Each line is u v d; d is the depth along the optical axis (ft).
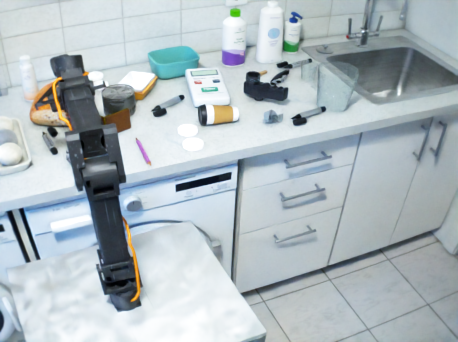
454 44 6.587
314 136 5.113
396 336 6.510
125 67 6.087
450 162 6.688
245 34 5.924
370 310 6.862
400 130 5.827
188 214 5.298
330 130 5.148
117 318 3.606
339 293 7.100
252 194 5.548
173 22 5.989
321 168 5.710
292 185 5.705
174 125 5.134
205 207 5.327
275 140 4.981
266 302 6.962
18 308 3.613
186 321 3.614
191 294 3.810
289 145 5.060
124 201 4.796
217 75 5.653
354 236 6.889
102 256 3.367
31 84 5.311
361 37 6.647
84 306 3.673
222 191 5.246
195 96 5.360
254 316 3.667
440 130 6.138
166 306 3.713
